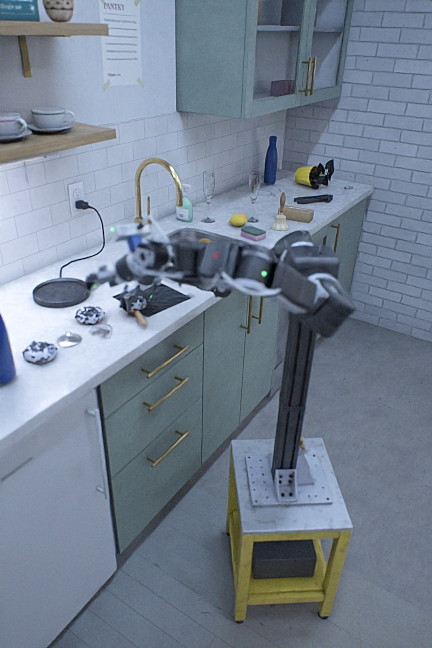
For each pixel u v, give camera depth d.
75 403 1.299
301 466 1.508
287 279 0.962
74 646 1.583
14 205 1.650
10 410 1.164
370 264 3.197
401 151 2.815
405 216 2.953
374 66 2.709
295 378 1.333
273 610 1.698
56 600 1.498
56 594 1.488
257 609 1.700
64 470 1.342
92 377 1.282
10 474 1.176
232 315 1.918
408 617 1.691
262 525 1.430
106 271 1.066
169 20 2.004
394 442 2.406
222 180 2.674
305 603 1.722
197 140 2.381
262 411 2.572
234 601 1.721
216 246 0.953
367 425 2.504
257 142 2.864
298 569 1.618
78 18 1.652
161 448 1.763
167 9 1.976
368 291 3.283
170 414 1.743
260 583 1.621
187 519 1.999
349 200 2.660
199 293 1.695
